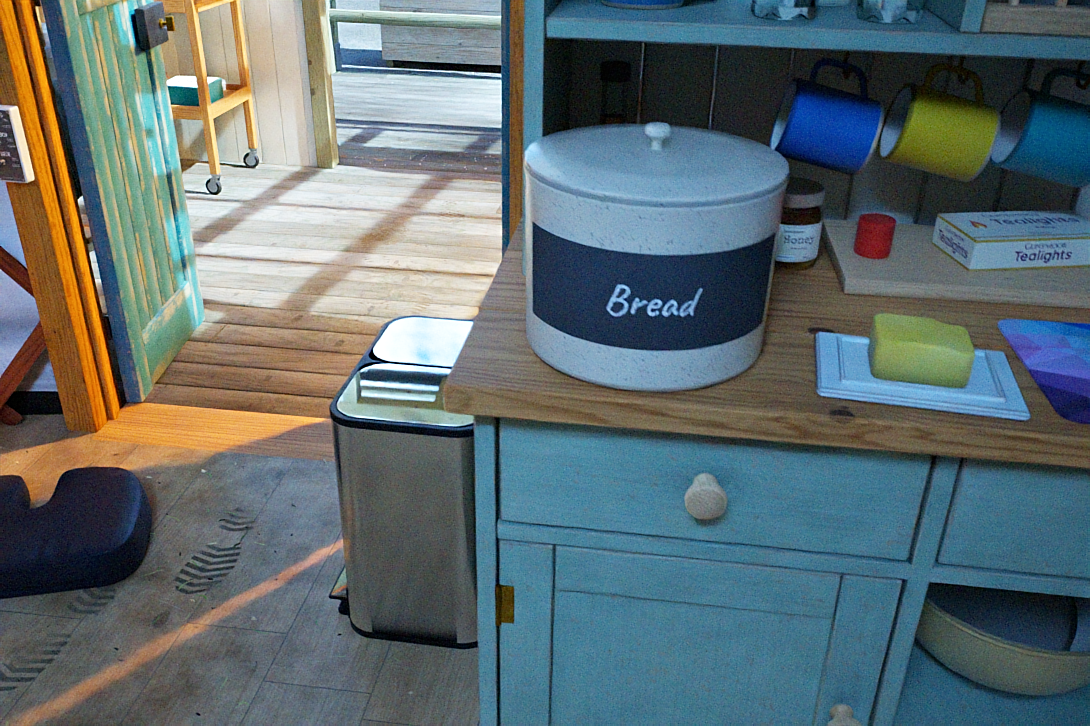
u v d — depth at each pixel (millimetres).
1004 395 808
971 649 1021
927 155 1004
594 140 860
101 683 1656
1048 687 1016
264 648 1734
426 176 4195
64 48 2050
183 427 2367
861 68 1112
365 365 1714
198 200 3853
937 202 1171
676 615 969
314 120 4171
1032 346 914
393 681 1672
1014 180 1147
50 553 1838
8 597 1828
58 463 2229
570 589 961
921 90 997
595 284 790
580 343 824
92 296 2281
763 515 891
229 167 4247
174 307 2651
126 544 1874
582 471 894
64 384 2292
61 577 1831
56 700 1622
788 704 1004
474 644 1738
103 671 1679
